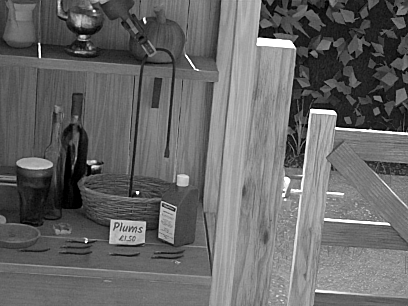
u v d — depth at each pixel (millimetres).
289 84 3026
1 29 2937
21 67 2967
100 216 2792
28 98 2991
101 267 2530
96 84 2988
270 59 3005
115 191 2930
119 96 3000
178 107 3015
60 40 2952
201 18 2952
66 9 2931
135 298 2552
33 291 2536
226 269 2558
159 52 2789
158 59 2800
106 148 3037
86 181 2874
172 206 2678
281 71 3016
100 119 3015
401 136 3115
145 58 2701
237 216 2525
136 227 2690
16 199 2841
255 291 3186
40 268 2511
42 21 2936
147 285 2544
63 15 2793
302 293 3218
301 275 3202
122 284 2541
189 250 2686
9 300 2540
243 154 2486
